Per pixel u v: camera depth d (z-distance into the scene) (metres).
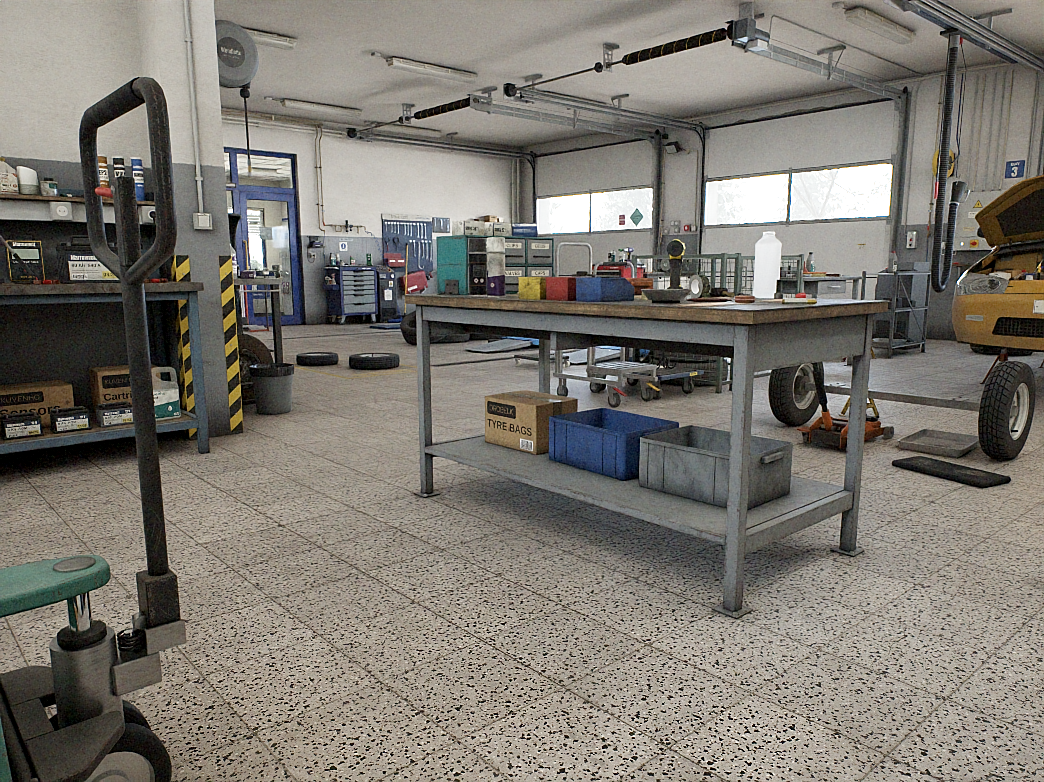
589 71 9.606
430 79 9.988
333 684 1.762
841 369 7.167
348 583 2.328
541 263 3.283
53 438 3.513
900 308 8.003
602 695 1.714
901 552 2.567
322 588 2.292
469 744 1.539
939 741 1.544
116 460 3.835
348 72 9.619
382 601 2.201
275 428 4.593
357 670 1.824
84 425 3.688
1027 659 1.865
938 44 8.486
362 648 1.929
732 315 1.967
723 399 5.556
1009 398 3.605
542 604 2.178
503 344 8.918
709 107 11.787
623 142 13.552
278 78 9.911
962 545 2.630
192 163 4.098
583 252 14.592
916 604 2.171
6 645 1.950
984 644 1.940
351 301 12.976
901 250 10.290
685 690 1.733
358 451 4.009
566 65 9.318
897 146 10.077
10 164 3.815
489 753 1.510
